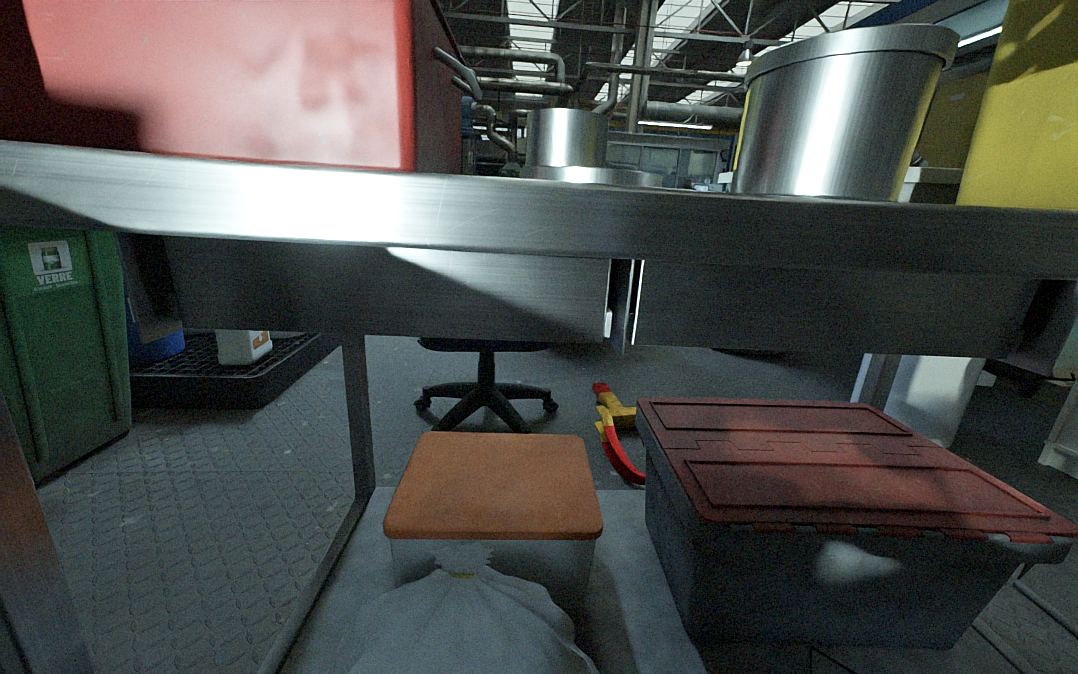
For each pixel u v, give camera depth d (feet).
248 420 4.917
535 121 1.550
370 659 1.583
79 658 1.139
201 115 0.858
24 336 3.460
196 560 3.124
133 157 0.635
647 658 2.249
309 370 6.318
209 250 1.224
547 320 1.348
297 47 0.832
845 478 2.285
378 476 4.104
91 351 3.996
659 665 2.221
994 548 2.014
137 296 1.189
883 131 0.774
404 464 4.310
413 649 1.569
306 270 1.257
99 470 4.010
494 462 2.813
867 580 2.193
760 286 1.356
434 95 1.064
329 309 1.296
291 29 0.823
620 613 2.476
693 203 0.702
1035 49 1.147
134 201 0.652
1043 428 6.038
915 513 2.063
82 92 0.838
